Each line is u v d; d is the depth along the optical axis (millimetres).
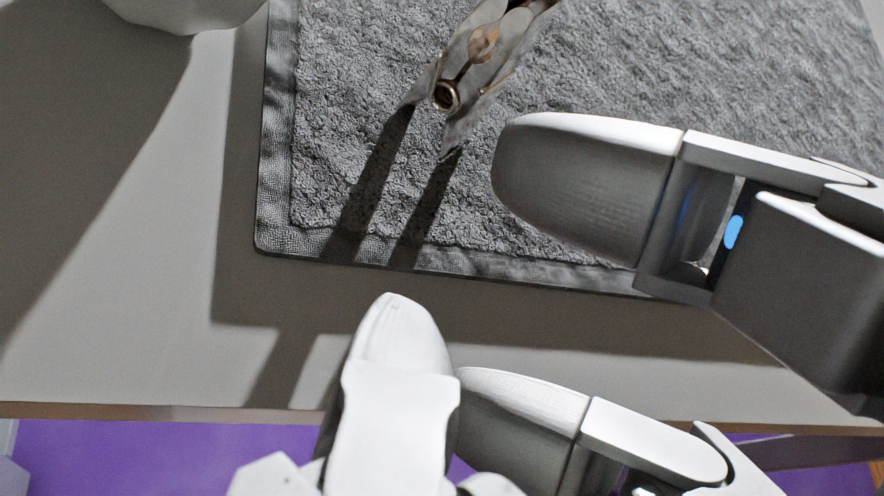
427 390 75
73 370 173
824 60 403
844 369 80
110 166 198
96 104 203
